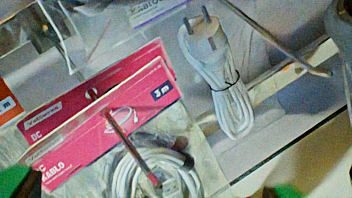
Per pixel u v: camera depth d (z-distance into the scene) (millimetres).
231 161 755
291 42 694
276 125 759
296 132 786
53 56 558
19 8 495
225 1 461
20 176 111
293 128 778
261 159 781
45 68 561
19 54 541
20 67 548
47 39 519
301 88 744
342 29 329
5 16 497
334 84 770
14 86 555
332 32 345
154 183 351
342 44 334
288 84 729
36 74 560
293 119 769
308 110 773
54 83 574
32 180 112
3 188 104
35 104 576
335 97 785
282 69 678
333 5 344
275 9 656
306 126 789
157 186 347
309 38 704
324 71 369
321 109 785
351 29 322
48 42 521
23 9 494
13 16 495
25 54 543
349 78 368
